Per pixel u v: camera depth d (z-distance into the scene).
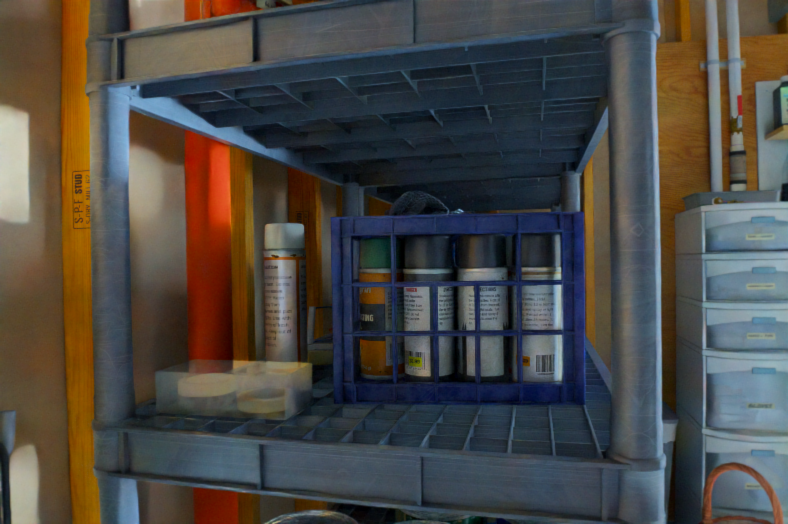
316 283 1.594
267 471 0.565
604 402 0.684
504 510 0.504
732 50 2.148
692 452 1.940
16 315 0.750
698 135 2.230
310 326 1.159
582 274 0.666
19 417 0.750
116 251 0.614
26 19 0.765
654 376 0.473
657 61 2.264
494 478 0.508
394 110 0.790
